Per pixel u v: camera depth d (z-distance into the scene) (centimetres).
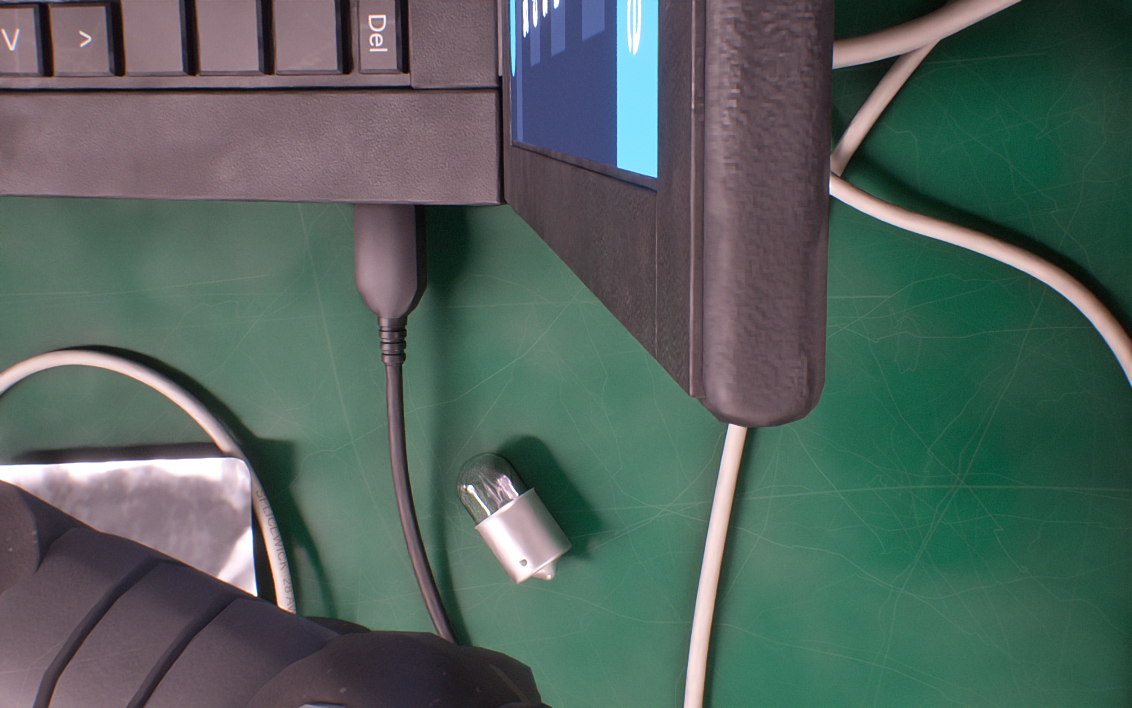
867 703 32.4
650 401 33.0
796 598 32.5
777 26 8.2
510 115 27.0
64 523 15.1
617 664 34.2
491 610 35.1
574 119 15.3
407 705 12.3
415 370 34.8
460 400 34.5
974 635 31.4
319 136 32.1
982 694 31.5
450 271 34.1
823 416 31.7
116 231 37.0
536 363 33.7
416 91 31.2
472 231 33.8
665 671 33.8
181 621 13.5
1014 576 30.9
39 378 38.4
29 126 34.5
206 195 33.2
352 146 31.8
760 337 8.4
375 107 31.5
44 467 37.5
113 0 33.6
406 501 34.3
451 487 35.0
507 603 34.9
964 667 31.5
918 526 31.4
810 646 32.6
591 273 13.8
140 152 33.6
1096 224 29.3
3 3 34.6
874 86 30.3
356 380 35.4
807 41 8.2
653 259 9.9
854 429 31.5
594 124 13.5
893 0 29.9
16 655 13.7
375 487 35.6
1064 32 29.0
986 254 29.7
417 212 32.7
